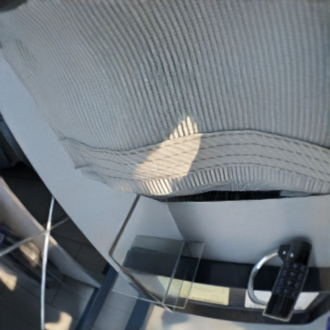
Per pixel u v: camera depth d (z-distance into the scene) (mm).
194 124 105
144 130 109
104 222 271
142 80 97
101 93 105
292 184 107
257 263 210
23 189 897
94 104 111
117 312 460
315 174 91
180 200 143
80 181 226
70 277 552
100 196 232
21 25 83
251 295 188
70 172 221
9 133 607
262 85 83
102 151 125
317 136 77
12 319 463
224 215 191
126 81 98
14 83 163
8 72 156
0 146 708
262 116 90
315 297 256
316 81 65
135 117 106
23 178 960
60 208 758
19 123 197
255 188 125
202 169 122
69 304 491
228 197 131
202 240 229
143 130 109
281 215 169
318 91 66
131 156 116
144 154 115
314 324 310
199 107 100
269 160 105
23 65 114
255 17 66
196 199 139
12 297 519
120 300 483
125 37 84
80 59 95
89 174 168
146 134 110
